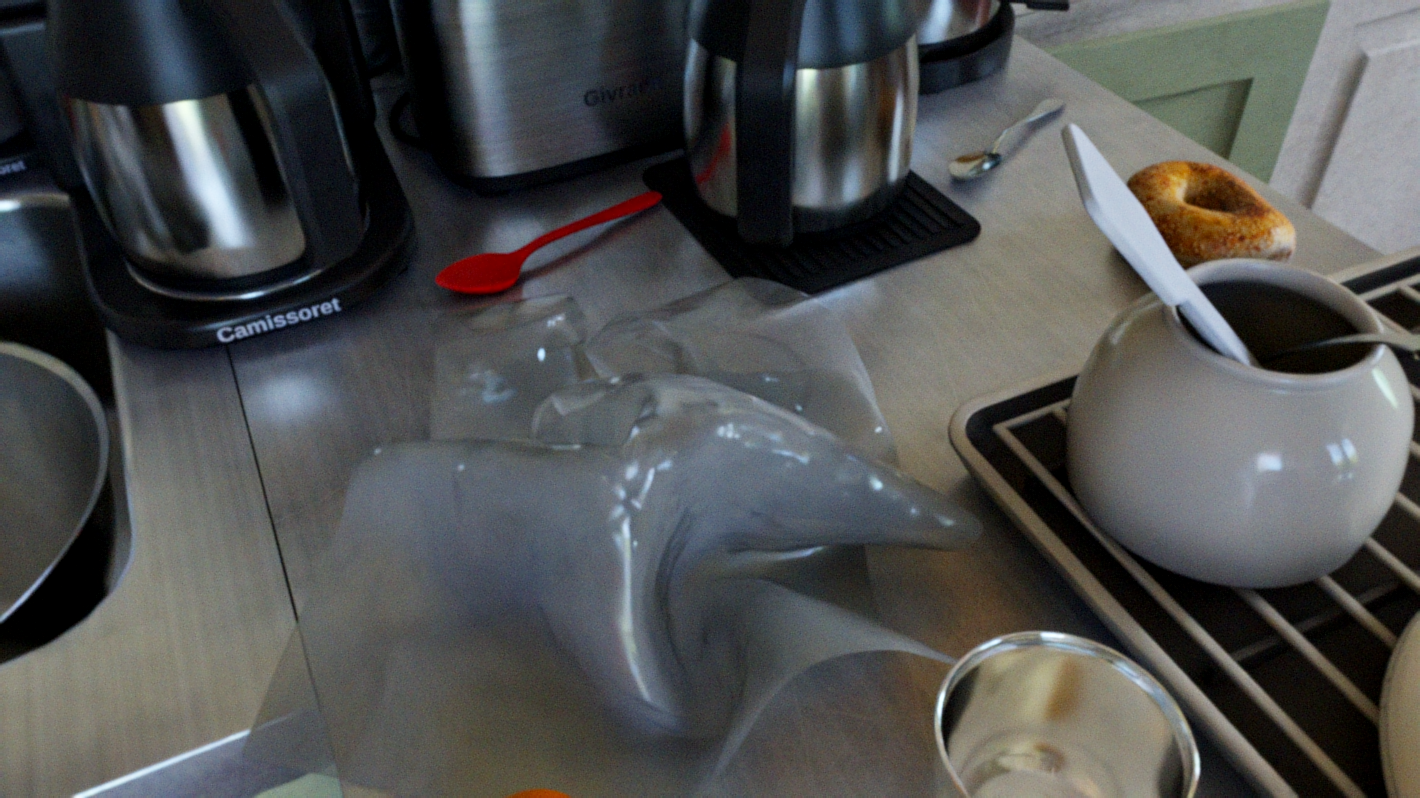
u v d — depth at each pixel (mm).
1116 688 367
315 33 576
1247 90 1091
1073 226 661
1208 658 424
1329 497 395
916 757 409
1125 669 361
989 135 743
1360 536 414
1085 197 346
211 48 522
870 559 478
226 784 437
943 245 645
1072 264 633
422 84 678
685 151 660
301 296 595
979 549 481
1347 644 427
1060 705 387
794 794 399
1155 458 411
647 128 710
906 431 536
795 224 633
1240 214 603
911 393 556
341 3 671
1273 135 1136
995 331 590
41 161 734
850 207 631
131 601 473
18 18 607
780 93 529
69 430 672
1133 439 417
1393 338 387
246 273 585
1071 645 368
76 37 516
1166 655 406
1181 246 599
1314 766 390
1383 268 577
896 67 597
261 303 590
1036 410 521
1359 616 419
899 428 538
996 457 506
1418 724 371
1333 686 413
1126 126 747
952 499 502
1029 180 700
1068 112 763
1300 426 390
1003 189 693
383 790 405
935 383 561
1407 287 565
